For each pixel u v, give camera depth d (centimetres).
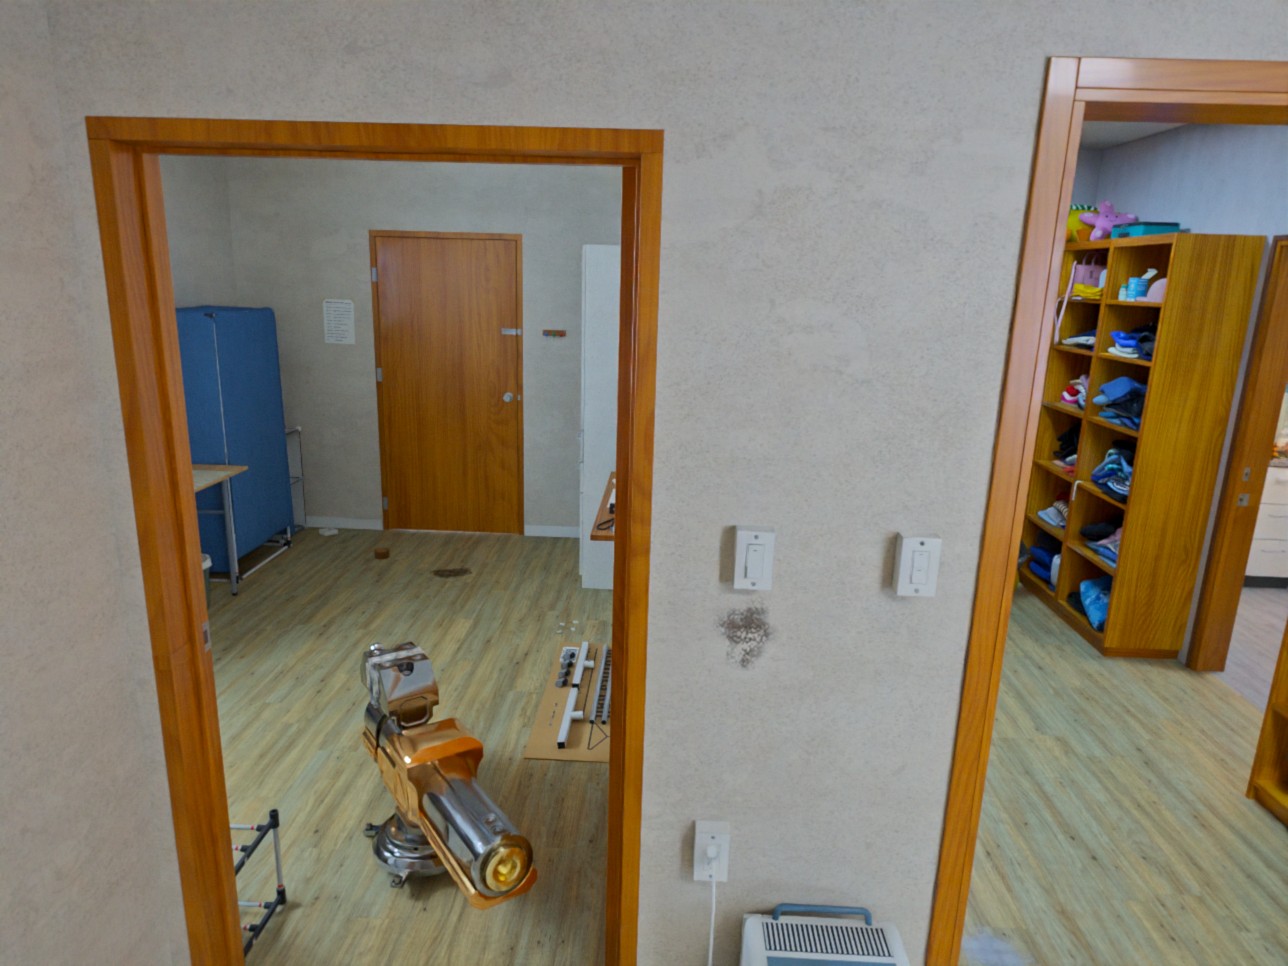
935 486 158.1
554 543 569.8
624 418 173.3
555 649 408.5
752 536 157.7
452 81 144.1
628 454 175.2
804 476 158.7
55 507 150.6
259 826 229.3
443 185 530.7
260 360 496.5
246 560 519.1
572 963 222.3
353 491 583.1
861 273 149.2
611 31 141.2
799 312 151.3
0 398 137.3
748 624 166.5
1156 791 306.8
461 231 537.2
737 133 144.3
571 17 140.9
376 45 143.2
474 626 432.3
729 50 141.2
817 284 149.9
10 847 143.0
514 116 145.1
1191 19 137.3
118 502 165.6
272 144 149.1
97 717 164.0
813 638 166.7
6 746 141.3
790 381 154.4
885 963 163.1
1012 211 145.6
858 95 142.1
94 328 157.2
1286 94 138.3
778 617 165.9
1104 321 428.9
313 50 143.8
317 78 144.9
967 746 169.8
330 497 584.8
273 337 511.1
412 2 141.4
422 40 142.7
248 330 480.1
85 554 158.8
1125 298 416.5
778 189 146.3
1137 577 406.2
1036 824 285.8
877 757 172.5
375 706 274.3
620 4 140.1
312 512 588.1
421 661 273.2
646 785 176.3
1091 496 451.5
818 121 143.3
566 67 142.9
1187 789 308.6
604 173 525.0
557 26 141.4
